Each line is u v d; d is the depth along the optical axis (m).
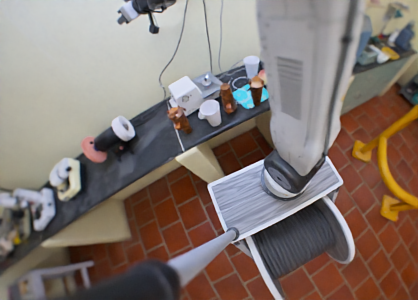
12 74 0.191
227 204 0.530
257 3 0.106
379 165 1.063
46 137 0.444
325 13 0.078
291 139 0.234
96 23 0.309
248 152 1.522
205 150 0.970
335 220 0.597
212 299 1.007
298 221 0.708
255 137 1.590
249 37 0.727
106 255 1.096
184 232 1.228
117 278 0.063
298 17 0.094
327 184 0.550
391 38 1.124
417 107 0.755
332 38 0.090
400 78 1.935
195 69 0.739
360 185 1.365
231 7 0.539
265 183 0.509
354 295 0.972
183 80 0.633
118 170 0.616
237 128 1.493
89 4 0.248
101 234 0.882
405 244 1.099
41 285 0.467
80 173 0.576
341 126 1.637
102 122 0.633
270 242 0.661
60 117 0.447
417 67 1.582
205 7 0.489
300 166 0.279
